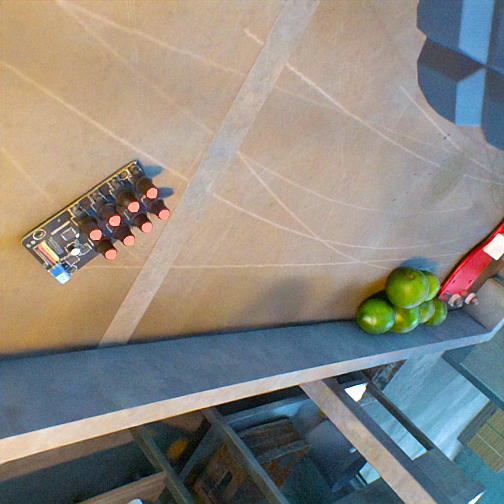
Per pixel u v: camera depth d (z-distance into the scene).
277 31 0.445
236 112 0.469
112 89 0.387
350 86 0.545
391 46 0.547
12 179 0.382
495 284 1.242
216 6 0.399
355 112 0.575
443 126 0.708
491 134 0.073
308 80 0.502
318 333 0.814
